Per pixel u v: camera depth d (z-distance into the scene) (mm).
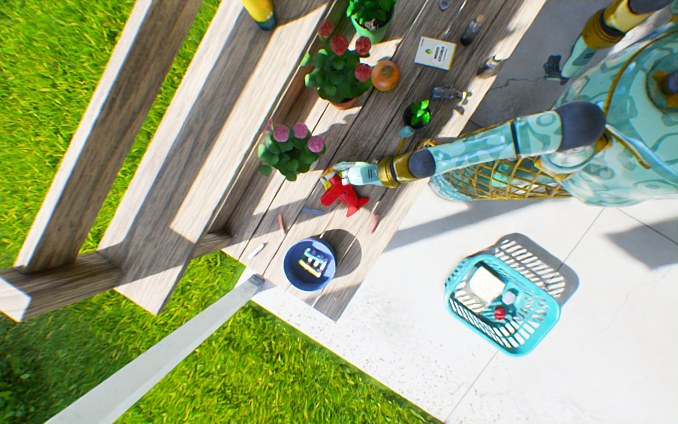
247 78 451
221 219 876
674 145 469
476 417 1770
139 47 352
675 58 473
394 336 1775
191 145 469
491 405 1754
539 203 1630
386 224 878
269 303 1833
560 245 1638
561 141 365
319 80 695
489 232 1669
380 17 705
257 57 447
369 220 881
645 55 476
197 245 493
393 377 1798
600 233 1613
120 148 409
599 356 1670
